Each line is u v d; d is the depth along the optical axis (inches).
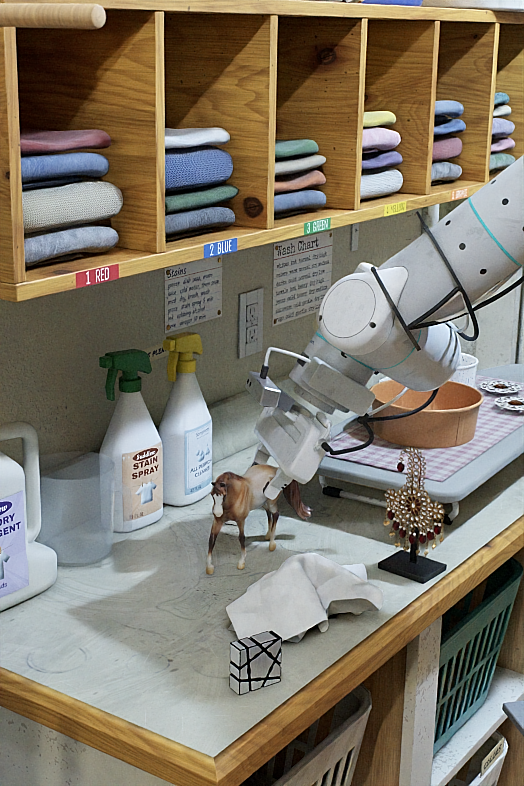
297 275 86.57
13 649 56.27
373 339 57.13
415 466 63.40
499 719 82.00
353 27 66.55
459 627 73.74
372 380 97.48
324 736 71.88
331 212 68.41
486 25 80.69
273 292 84.36
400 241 98.87
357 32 66.48
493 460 72.51
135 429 68.29
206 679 53.97
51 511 68.06
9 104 46.03
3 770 55.86
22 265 48.12
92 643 56.94
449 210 151.80
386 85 76.07
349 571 59.65
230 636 57.83
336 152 68.98
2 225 47.59
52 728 52.46
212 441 80.11
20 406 65.61
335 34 67.28
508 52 89.46
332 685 54.37
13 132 46.45
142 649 56.48
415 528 64.78
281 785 57.92
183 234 58.60
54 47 55.71
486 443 75.33
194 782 48.10
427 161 75.67
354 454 72.82
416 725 66.82
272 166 61.48
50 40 55.75
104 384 71.11
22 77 57.28
